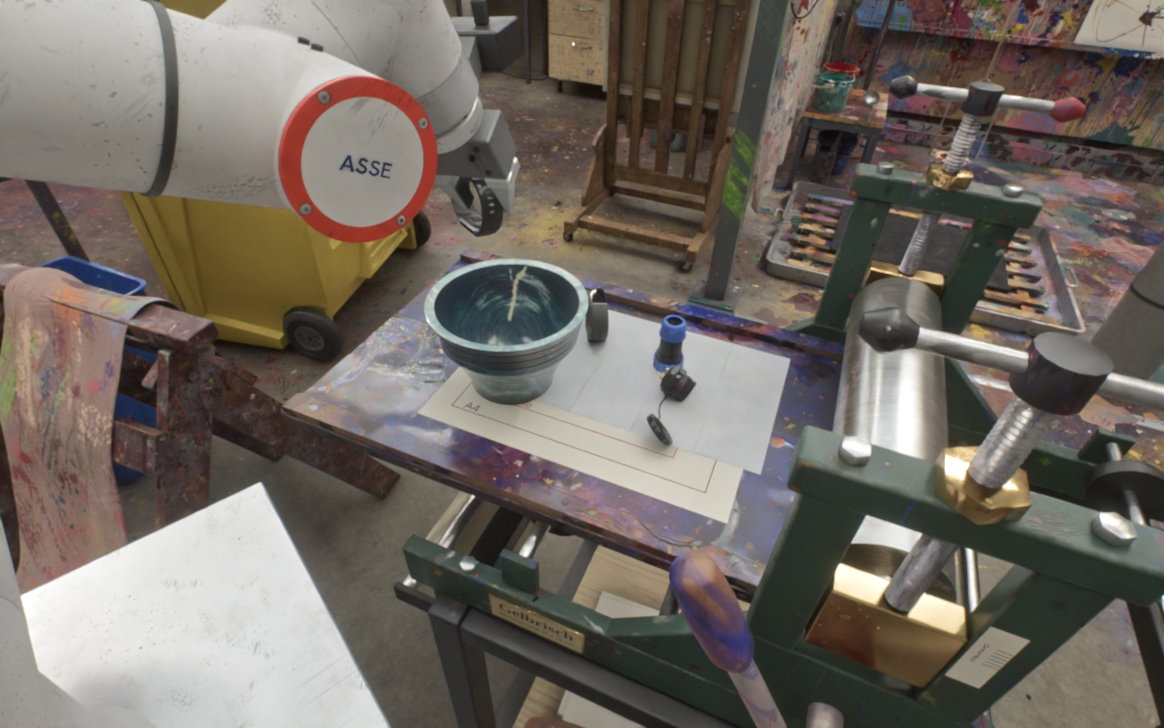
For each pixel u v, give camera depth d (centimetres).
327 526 156.0
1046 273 265.5
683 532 58.1
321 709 48.1
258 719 47.4
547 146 362.6
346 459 142.2
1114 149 369.6
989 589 148.3
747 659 35.8
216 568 57.2
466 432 67.2
